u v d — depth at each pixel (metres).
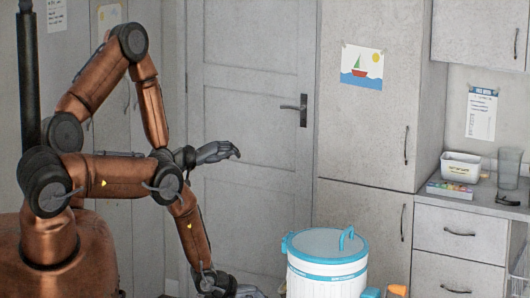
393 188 4.506
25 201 2.327
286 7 5.126
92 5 4.770
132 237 5.360
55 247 2.336
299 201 5.316
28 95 2.407
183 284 5.715
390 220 4.545
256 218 5.462
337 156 4.585
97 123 4.921
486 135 4.814
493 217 4.345
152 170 2.451
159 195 2.471
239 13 5.241
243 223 5.502
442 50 4.426
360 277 2.913
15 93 4.295
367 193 4.563
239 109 5.362
